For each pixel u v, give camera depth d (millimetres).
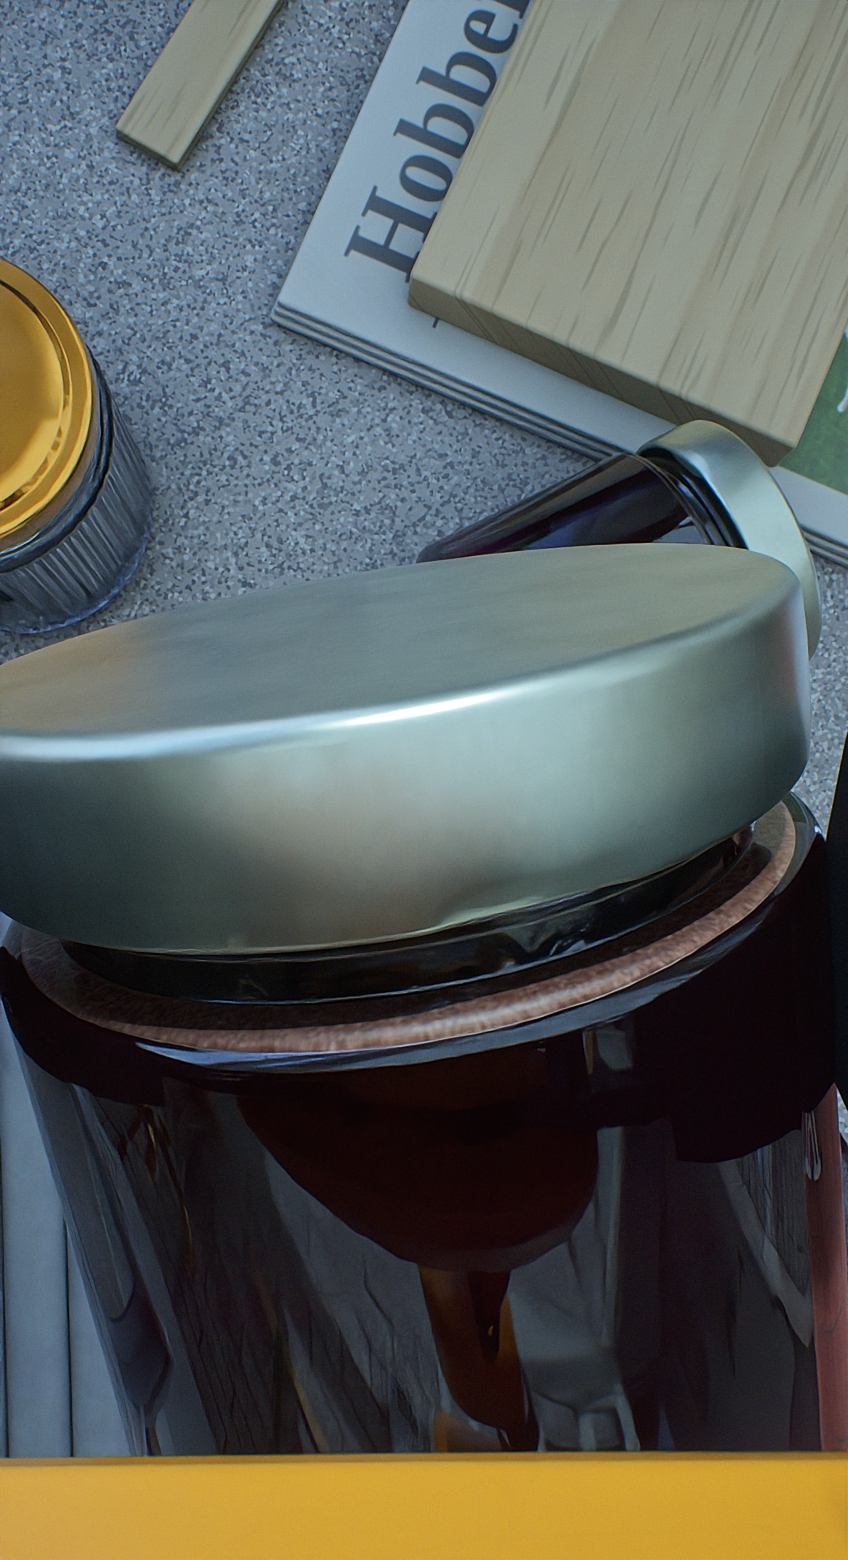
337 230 358
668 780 78
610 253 343
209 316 367
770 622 84
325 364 367
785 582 91
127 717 80
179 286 367
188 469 363
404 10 377
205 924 77
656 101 347
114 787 76
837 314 344
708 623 80
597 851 77
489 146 344
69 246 366
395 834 73
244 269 368
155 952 80
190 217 369
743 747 82
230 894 76
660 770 77
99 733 77
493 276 341
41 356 275
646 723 76
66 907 82
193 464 363
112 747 76
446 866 74
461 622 92
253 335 367
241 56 368
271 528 362
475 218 342
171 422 364
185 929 78
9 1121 323
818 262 345
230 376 365
